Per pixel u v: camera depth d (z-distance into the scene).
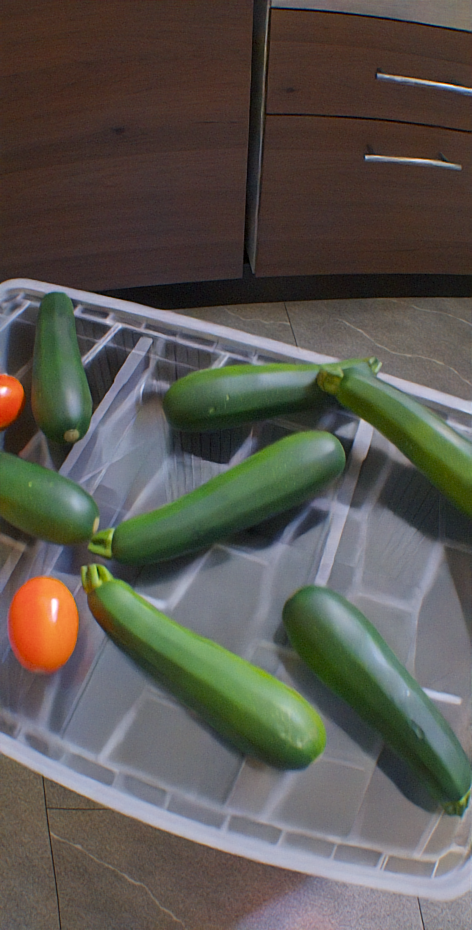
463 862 0.296
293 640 0.361
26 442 0.733
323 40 0.624
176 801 0.333
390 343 1.048
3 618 0.438
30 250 0.868
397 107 0.720
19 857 0.549
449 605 0.605
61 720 0.644
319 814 0.595
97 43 0.596
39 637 0.344
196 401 0.454
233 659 0.345
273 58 0.648
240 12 0.582
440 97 0.701
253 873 0.555
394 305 1.110
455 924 0.501
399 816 0.444
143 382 0.581
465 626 0.516
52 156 0.735
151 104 0.692
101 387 0.671
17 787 0.608
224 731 0.323
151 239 0.890
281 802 0.606
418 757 0.307
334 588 0.771
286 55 0.644
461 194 0.860
